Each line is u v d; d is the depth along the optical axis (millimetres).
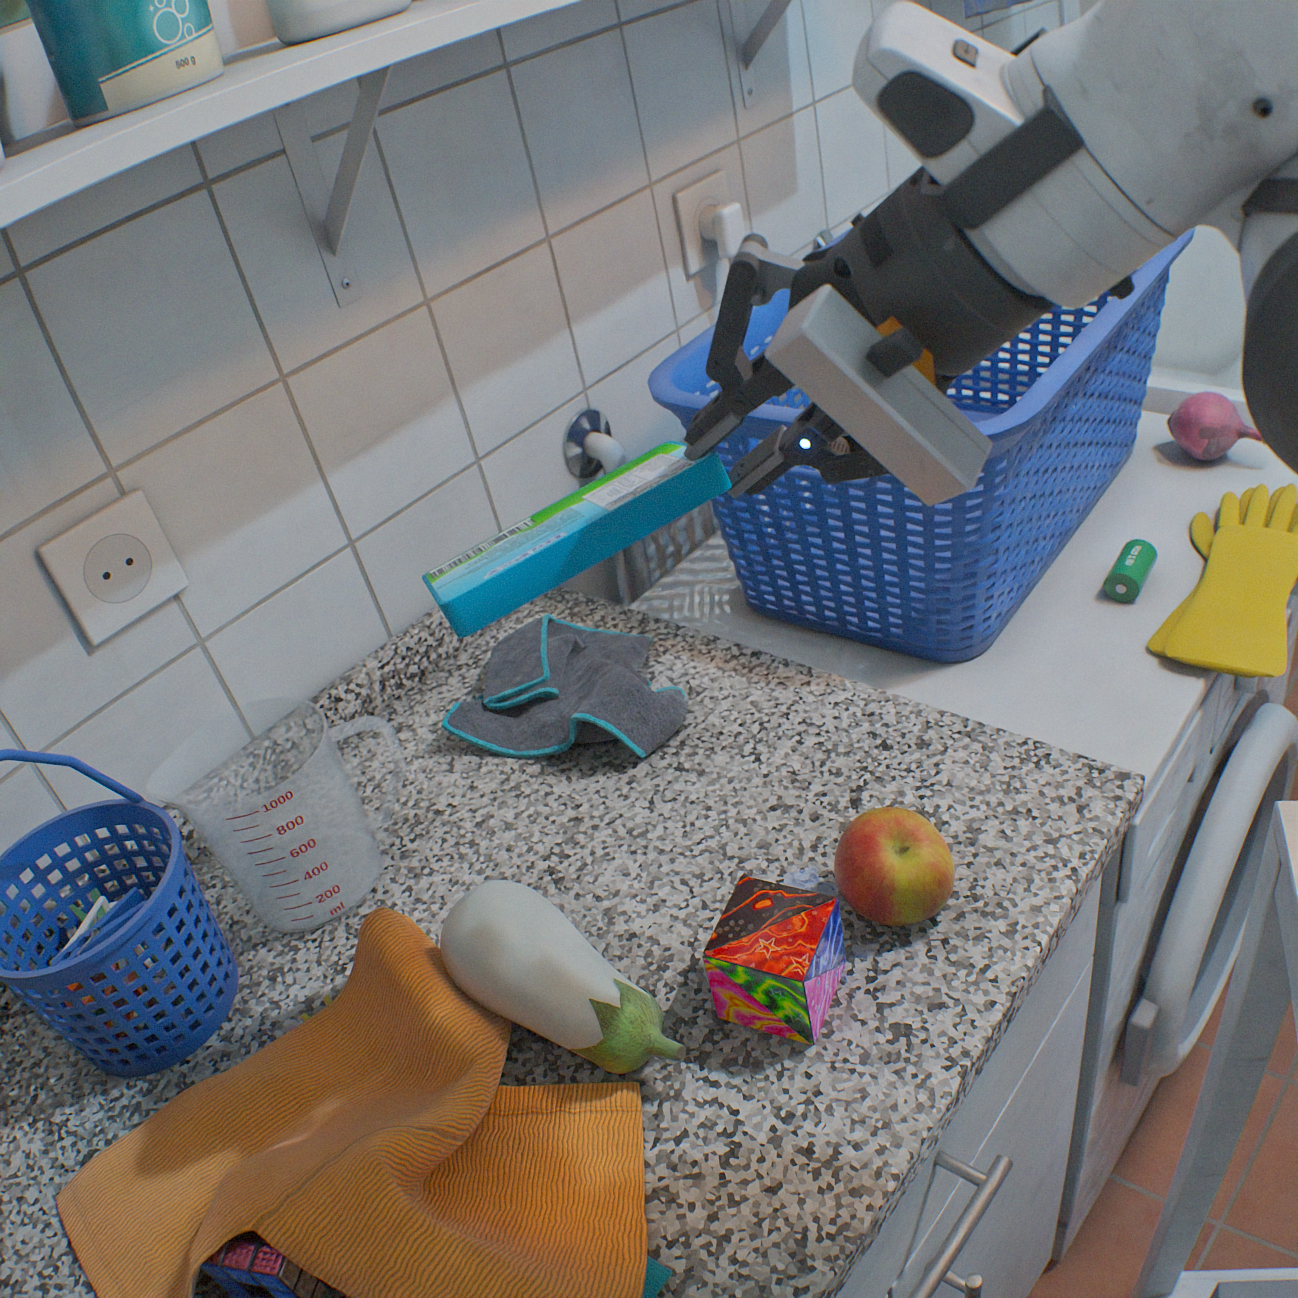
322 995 750
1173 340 1797
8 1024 773
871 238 424
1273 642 902
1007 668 962
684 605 1128
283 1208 548
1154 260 982
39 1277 601
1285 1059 1482
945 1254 647
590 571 1177
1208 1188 972
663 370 977
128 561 781
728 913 663
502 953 663
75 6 515
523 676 941
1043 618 1007
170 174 730
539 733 910
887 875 677
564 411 1084
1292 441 324
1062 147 355
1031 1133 915
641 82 1043
